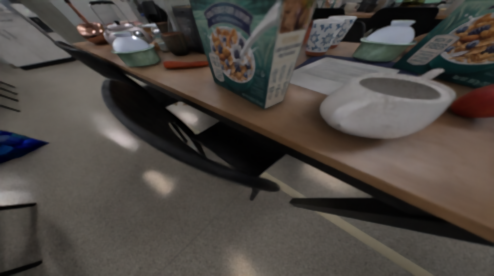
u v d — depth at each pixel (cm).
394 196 16.5
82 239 65.1
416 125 13.6
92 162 97.1
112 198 78.4
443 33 26.5
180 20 45.5
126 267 57.6
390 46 33.7
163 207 73.9
